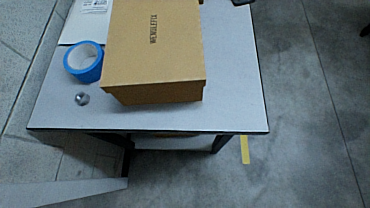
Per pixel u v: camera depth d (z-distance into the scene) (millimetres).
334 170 1058
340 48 1364
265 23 1511
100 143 823
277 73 1326
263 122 399
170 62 345
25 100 463
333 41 1392
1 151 406
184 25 378
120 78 340
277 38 1444
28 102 471
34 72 488
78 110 446
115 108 440
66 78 486
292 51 1387
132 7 410
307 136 1142
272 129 1176
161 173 1127
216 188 1071
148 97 400
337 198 1005
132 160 1171
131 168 1153
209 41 495
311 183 1042
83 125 430
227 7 537
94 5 555
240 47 479
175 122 415
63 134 594
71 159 632
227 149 1150
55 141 561
